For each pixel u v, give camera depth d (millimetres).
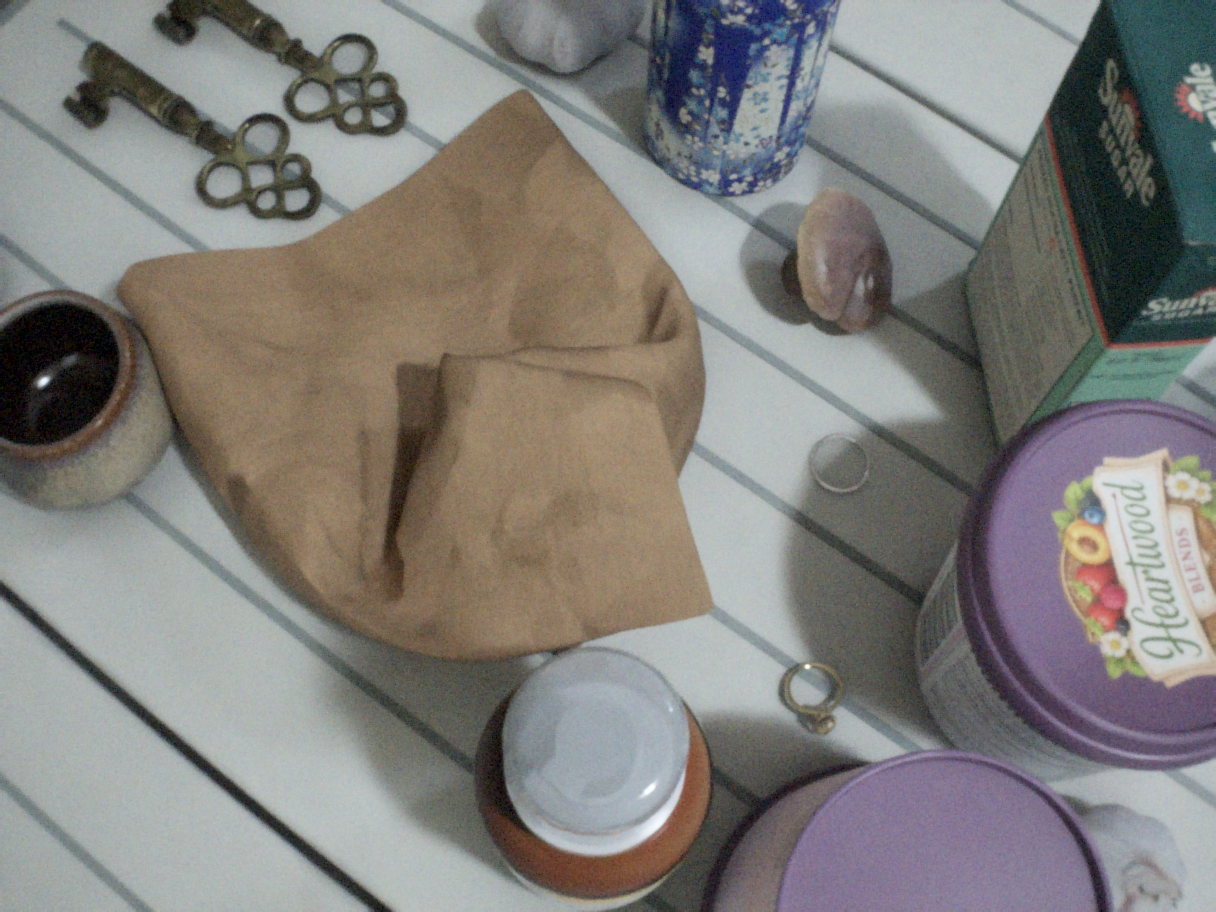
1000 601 363
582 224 511
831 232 487
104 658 463
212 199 532
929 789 347
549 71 565
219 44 567
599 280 503
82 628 467
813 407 509
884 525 492
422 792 450
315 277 516
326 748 454
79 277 521
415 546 449
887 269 511
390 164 545
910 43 578
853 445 503
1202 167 347
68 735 452
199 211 534
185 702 458
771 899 338
